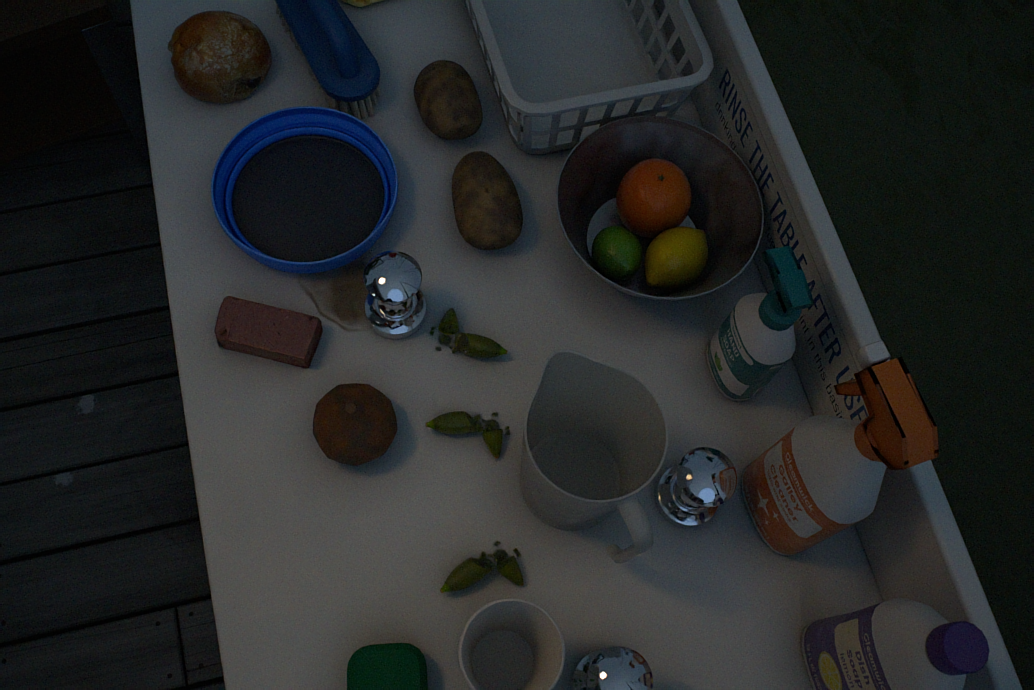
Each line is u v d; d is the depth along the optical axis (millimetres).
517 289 917
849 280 803
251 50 937
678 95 1019
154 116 952
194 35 925
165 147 940
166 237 904
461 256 924
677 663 802
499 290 915
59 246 1866
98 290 1839
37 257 1853
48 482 1695
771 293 774
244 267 900
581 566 825
